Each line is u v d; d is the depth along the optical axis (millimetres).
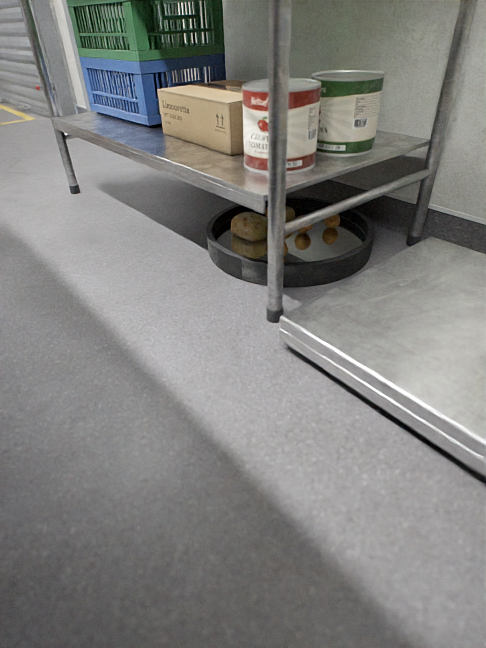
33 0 2342
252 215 1150
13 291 1043
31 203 1547
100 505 575
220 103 929
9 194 1638
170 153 1012
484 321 747
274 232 778
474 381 629
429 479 589
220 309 948
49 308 975
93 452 646
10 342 876
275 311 881
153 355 827
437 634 444
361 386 682
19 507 577
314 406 706
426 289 837
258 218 1137
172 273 1088
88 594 486
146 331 891
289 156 834
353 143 925
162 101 1119
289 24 595
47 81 1394
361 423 673
